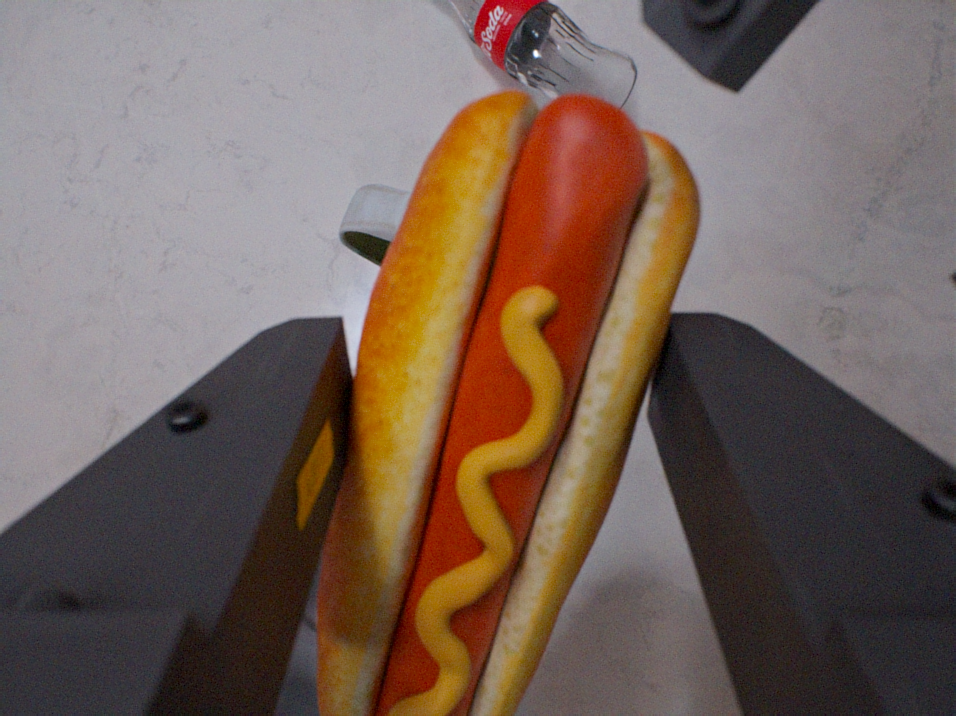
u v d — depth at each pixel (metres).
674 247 0.099
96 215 0.460
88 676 0.057
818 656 0.063
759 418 0.094
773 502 0.080
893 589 0.069
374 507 0.119
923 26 0.458
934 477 0.083
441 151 0.100
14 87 0.488
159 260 0.450
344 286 0.438
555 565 0.122
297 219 0.451
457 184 0.097
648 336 0.104
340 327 0.123
